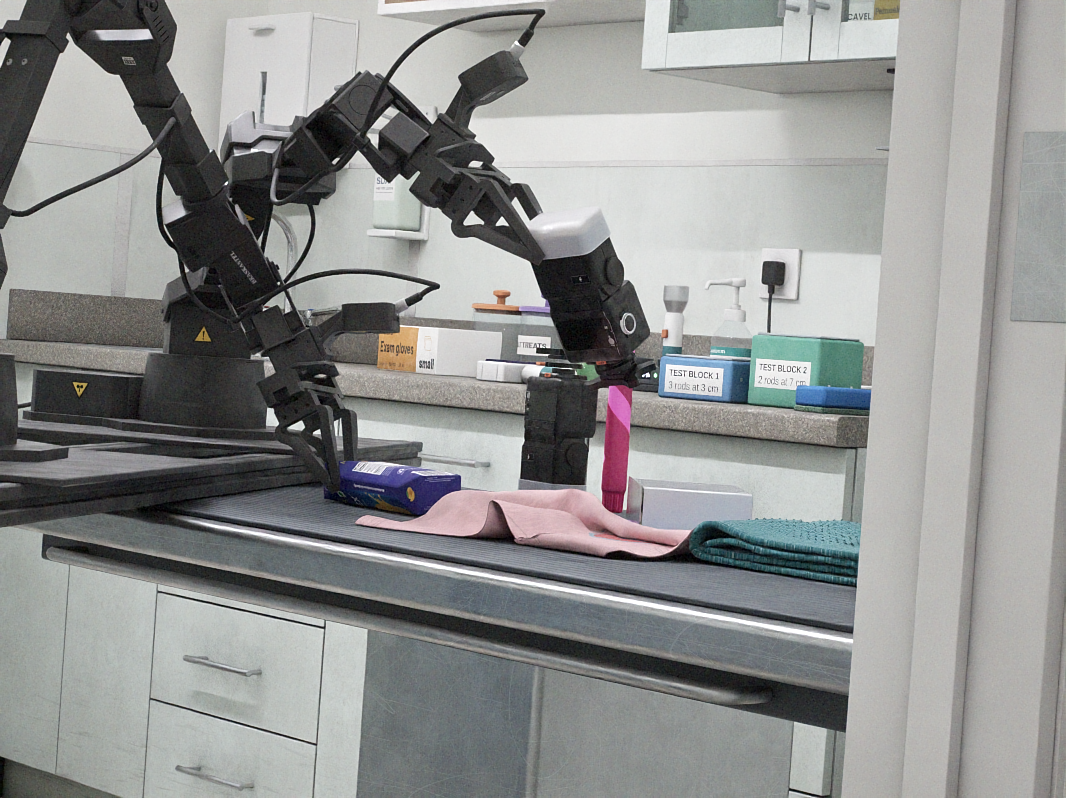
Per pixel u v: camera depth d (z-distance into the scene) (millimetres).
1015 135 1207
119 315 5094
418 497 2170
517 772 1945
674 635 1612
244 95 5151
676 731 2035
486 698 1975
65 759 4710
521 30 4706
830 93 4123
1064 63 1187
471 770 1986
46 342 4874
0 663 4902
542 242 2070
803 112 4166
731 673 1669
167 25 2143
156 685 4491
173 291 2639
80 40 2190
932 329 1240
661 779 2027
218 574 2116
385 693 2070
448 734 2008
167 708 4462
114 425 2625
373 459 2793
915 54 1255
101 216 5082
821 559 1825
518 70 2092
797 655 1532
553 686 1942
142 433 2574
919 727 1224
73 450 2175
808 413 3327
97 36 2183
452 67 4853
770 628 1553
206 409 2622
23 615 4844
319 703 4134
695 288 4336
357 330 2280
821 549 1826
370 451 2640
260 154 2358
